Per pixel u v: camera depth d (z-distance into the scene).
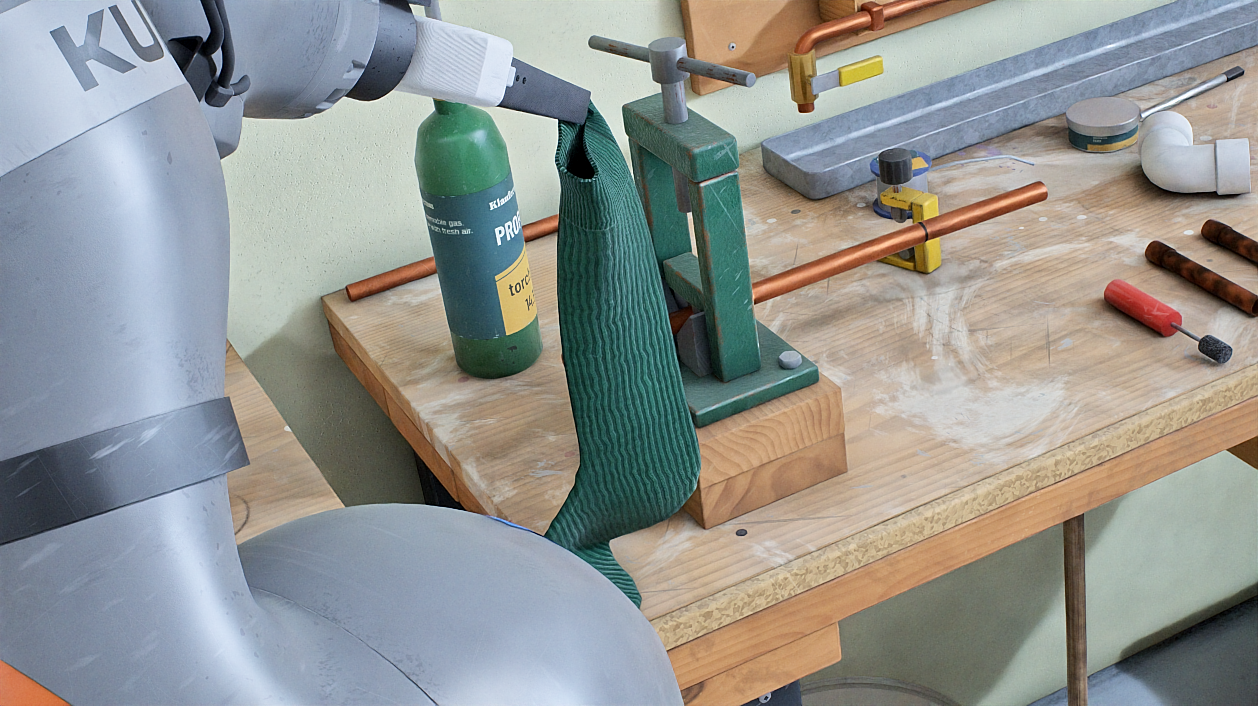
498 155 1.488
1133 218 1.661
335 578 0.504
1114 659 2.474
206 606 0.452
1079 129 1.778
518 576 0.522
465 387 1.566
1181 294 1.538
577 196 1.083
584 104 1.096
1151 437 1.400
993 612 2.332
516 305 1.544
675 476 1.270
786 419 1.331
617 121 1.817
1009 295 1.574
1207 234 1.599
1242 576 2.525
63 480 0.438
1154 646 2.496
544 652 0.505
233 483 1.448
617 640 0.531
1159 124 1.702
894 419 1.436
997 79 1.935
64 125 0.450
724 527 1.346
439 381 1.580
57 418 0.441
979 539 1.362
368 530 0.528
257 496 1.428
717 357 1.334
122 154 0.459
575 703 0.503
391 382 1.593
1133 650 2.484
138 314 0.455
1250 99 1.838
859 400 1.466
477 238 1.503
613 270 1.137
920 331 1.544
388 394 1.623
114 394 0.448
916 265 1.626
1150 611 2.468
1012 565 2.314
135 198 0.460
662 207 1.366
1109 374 1.449
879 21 1.771
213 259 0.484
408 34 0.949
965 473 1.363
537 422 1.503
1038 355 1.487
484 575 0.516
